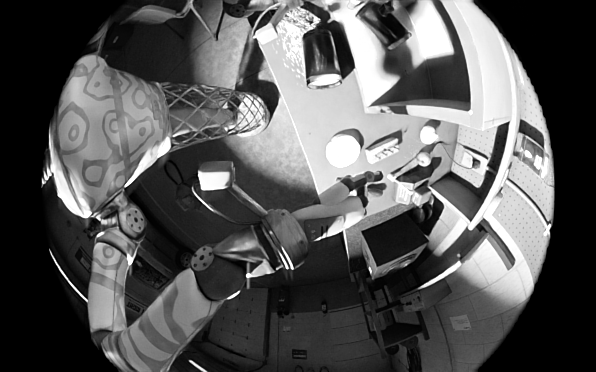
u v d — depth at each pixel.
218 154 1.123
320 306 2.959
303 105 0.243
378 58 0.156
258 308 3.297
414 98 0.196
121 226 0.070
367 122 0.261
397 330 0.565
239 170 1.238
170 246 1.874
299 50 0.170
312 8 0.098
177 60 0.490
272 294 3.762
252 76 0.751
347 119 0.260
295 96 0.232
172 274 1.605
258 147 1.113
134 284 1.486
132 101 0.059
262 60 0.677
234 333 2.425
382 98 0.212
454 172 0.308
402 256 0.393
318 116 0.258
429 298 0.305
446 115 0.066
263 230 0.095
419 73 0.152
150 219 1.796
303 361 1.476
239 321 2.873
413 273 0.700
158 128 0.144
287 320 2.790
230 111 0.698
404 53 0.131
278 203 1.500
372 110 0.214
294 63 0.188
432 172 0.337
